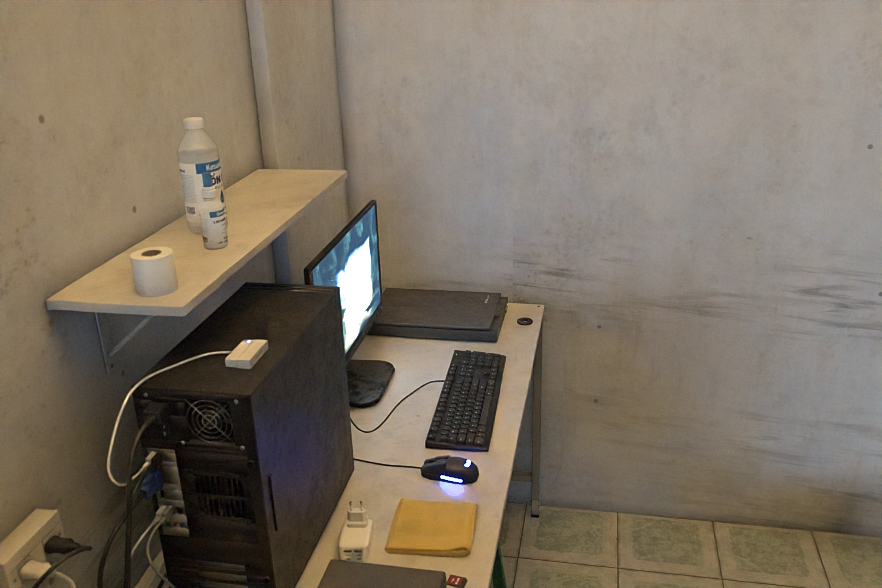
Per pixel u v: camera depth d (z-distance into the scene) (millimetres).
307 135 2133
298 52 2046
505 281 2495
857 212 2224
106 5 1328
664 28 2144
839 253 2274
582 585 2418
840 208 2229
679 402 2535
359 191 2476
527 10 2192
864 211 2220
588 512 2731
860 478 2514
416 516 1524
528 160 2343
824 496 2560
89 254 1313
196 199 1458
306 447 1387
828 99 2133
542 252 2438
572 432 2646
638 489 2678
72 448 1293
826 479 2537
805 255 2294
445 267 2515
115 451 1410
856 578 2412
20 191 1152
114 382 1398
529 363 2106
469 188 2407
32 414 1197
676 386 2516
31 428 1197
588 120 2269
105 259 1356
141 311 1184
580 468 2690
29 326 1182
